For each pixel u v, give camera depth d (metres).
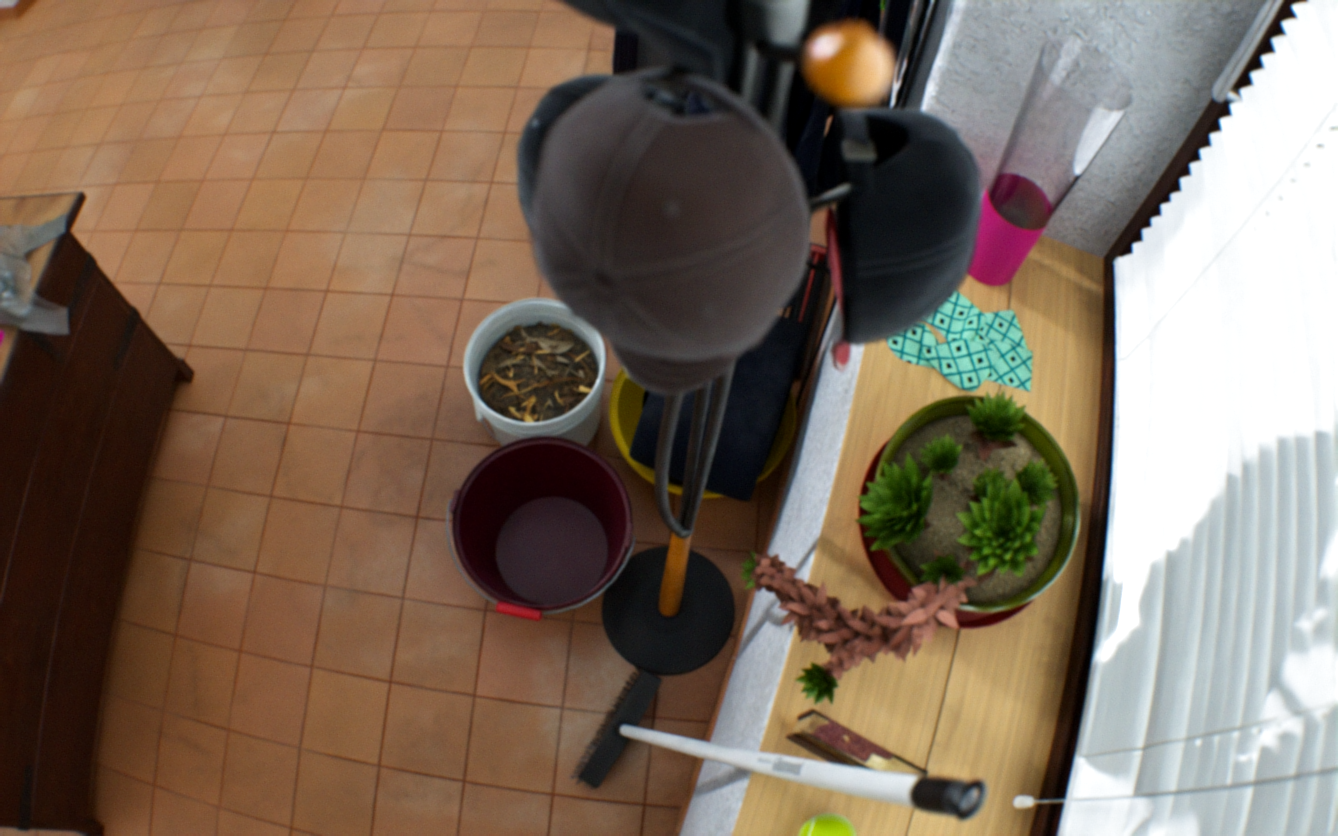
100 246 2.338
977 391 1.103
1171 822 0.530
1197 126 0.893
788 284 0.480
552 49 2.649
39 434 1.463
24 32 2.908
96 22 2.868
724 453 1.730
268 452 2.058
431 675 1.844
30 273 1.371
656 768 1.769
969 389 1.093
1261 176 0.645
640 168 0.391
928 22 1.020
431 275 2.275
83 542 1.644
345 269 2.285
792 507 1.562
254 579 1.923
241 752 1.742
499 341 1.947
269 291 2.256
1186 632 0.626
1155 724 0.632
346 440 2.075
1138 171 1.023
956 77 1.019
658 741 1.306
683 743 1.152
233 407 2.108
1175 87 0.871
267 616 1.884
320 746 1.762
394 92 2.572
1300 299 0.568
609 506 1.897
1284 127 0.601
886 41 1.222
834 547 1.015
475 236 2.328
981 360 1.105
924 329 1.133
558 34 2.681
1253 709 0.486
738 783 0.988
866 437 1.074
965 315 1.141
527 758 1.773
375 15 2.749
